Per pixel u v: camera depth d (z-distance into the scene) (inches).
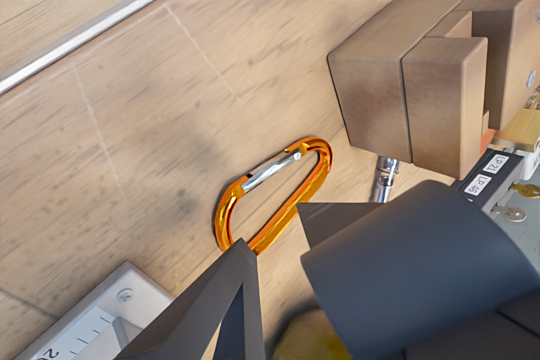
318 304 8.97
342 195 7.84
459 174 5.44
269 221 6.43
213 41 4.52
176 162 4.81
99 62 3.76
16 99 3.41
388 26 5.67
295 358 6.92
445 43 4.53
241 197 5.52
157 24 4.00
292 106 5.85
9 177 3.61
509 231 15.70
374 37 5.59
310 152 6.58
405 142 5.88
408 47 4.89
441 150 5.37
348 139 7.22
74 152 3.92
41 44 29.20
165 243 5.18
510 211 11.28
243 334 3.31
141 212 4.73
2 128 3.42
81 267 4.46
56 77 3.56
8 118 3.42
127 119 4.17
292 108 5.87
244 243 4.36
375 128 6.24
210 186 5.34
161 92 4.32
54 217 4.03
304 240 7.51
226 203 5.34
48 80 3.52
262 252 6.36
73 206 4.13
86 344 4.56
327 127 6.64
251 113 5.34
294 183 6.61
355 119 6.52
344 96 6.28
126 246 4.77
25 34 28.30
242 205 5.93
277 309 7.80
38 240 4.01
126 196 4.51
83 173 4.06
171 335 2.46
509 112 5.78
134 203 4.62
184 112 4.61
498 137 11.01
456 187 11.85
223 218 5.38
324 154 6.50
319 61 5.88
